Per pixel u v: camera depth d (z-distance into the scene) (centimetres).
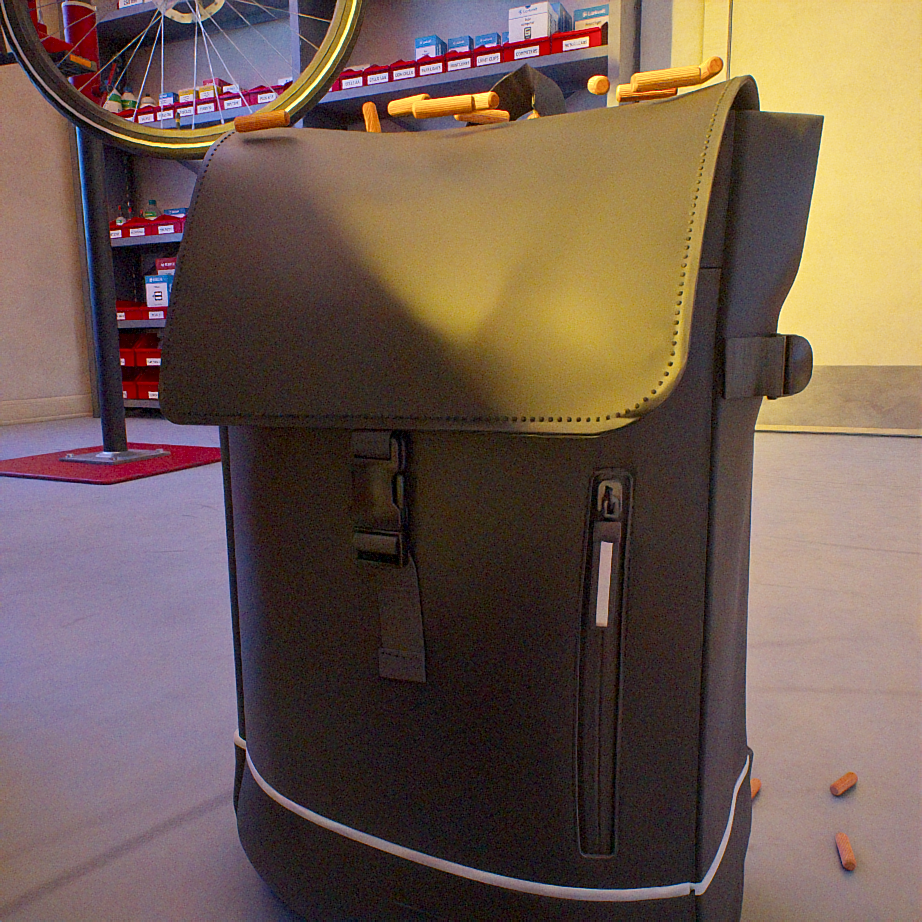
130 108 337.8
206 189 40.8
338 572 36.9
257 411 36.7
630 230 29.2
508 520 32.5
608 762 33.6
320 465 36.6
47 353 351.3
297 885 41.4
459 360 31.0
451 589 34.0
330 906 40.0
